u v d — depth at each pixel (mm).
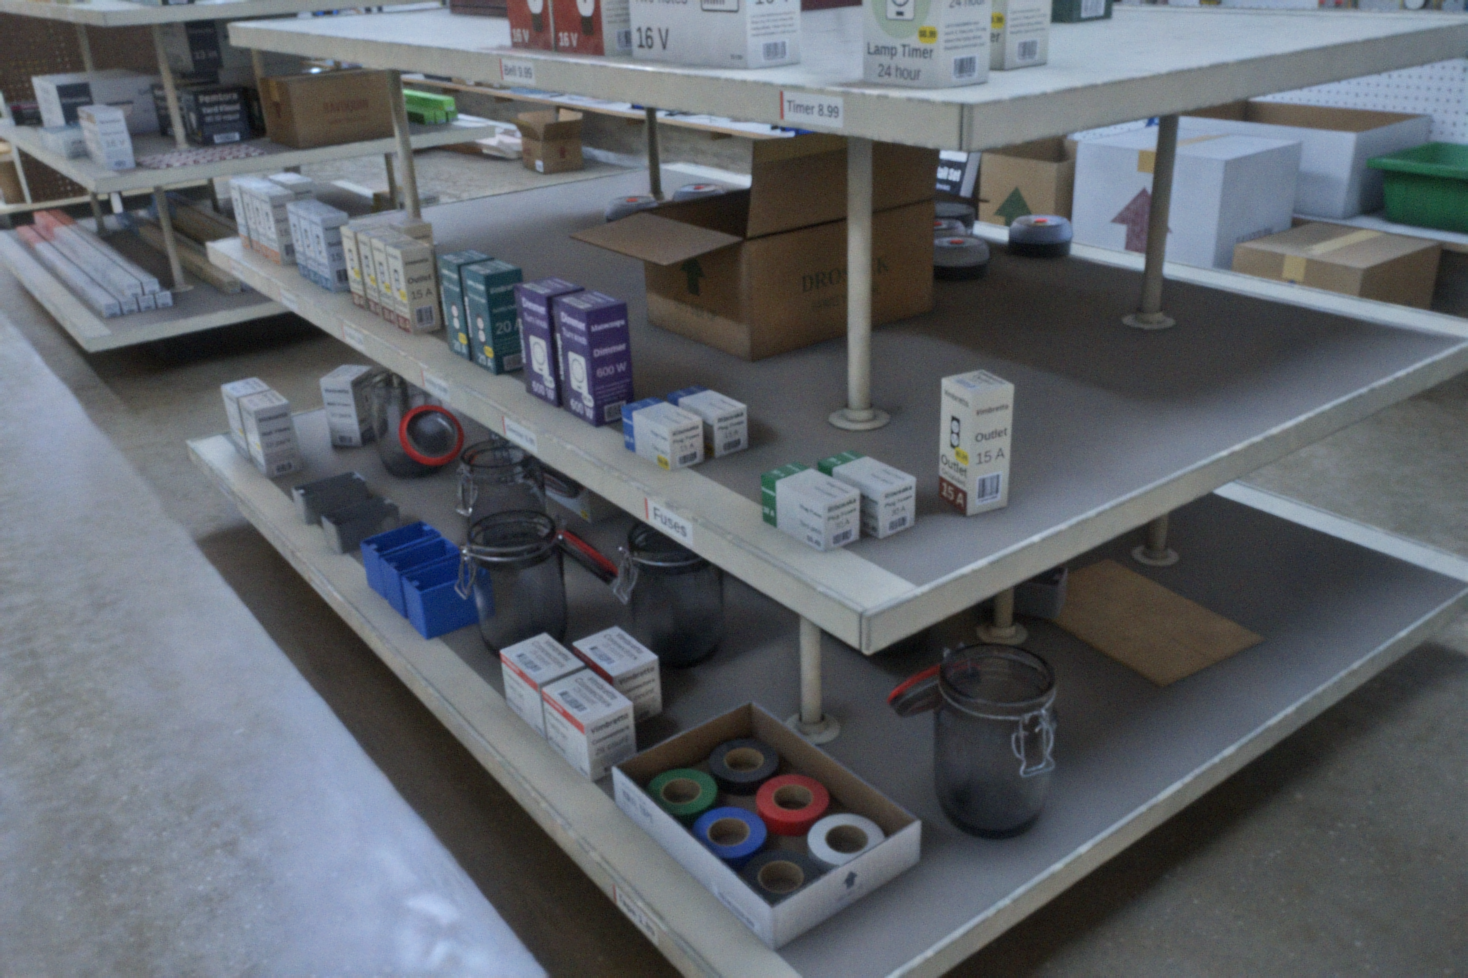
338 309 1731
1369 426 2478
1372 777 1492
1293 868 1357
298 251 1890
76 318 3051
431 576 1620
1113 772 1285
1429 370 1353
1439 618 1547
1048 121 879
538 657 1395
